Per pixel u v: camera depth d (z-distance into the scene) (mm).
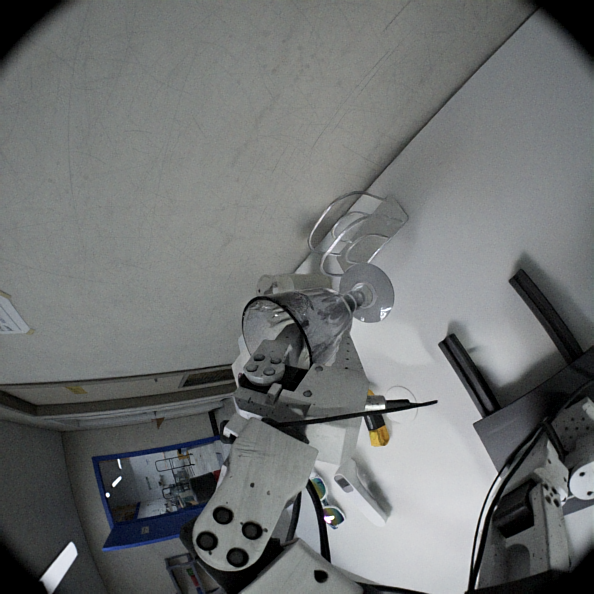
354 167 392
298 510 111
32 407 1260
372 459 395
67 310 463
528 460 125
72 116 171
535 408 180
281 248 548
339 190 435
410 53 216
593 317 150
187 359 1054
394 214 349
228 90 226
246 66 205
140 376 1063
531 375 205
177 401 2024
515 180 207
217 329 848
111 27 114
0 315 359
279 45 191
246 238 482
